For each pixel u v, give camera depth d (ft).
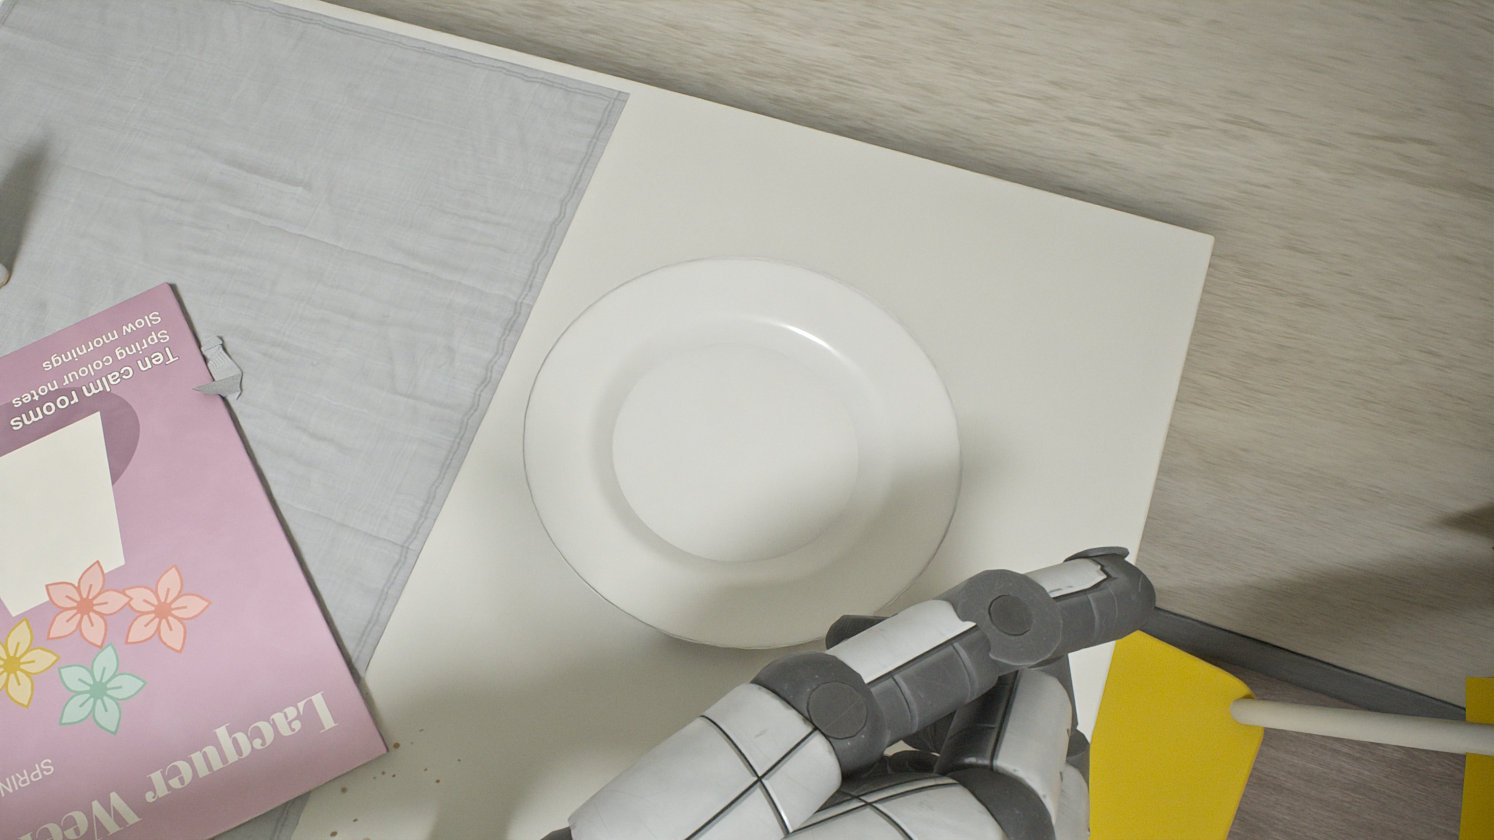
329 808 1.213
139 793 1.209
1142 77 1.165
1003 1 1.133
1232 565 2.574
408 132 1.486
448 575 1.287
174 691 1.242
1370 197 1.213
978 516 1.257
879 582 1.185
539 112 1.483
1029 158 1.371
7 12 1.620
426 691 1.246
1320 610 2.656
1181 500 2.295
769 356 1.325
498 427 1.342
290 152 1.492
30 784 1.222
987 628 0.602
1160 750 2.014
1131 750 2.019
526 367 1.365
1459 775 3.284
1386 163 1.154
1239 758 1.998
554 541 1.227
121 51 1.578
